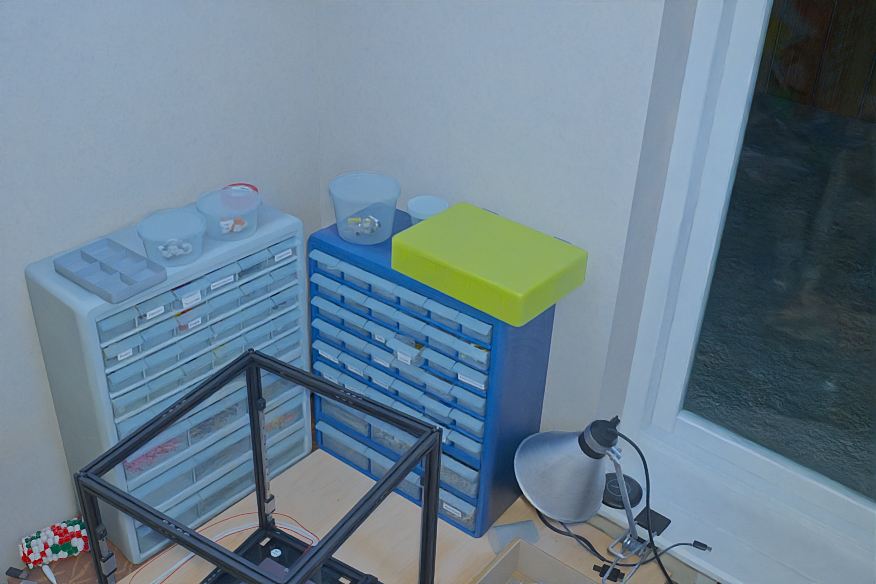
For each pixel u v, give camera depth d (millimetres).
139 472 1333
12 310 1248
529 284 1194
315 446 1640
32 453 1362
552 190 1298
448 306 1345
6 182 1173
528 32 1223
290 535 1421
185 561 1386
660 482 1408
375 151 1507
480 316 1249
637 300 1361
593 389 1390
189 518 1460
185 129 1363
